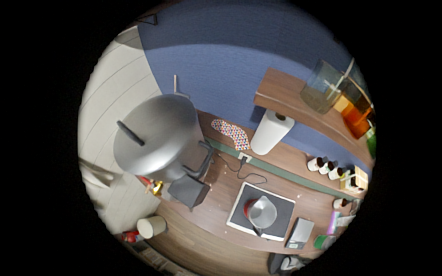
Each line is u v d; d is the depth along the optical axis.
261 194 0.458
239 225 0.377
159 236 0.846
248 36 0.218
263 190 0.475
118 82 0.334
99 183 0.278
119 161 0.136
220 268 0.668
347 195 0.358
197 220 0.422
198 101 0.578
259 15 0.150
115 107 0.379
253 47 0.242
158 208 1.071
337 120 0.155
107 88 0.282
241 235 0.387
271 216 0.315
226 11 0.164
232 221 0.387
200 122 0.576
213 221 0.425
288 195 0.499
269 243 0.353
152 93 0.601
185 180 0.236
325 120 0.149
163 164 0.148
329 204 0.430
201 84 0.459
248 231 0.365
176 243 0.836
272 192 0.512
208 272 0.608
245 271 0.628
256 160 0.527
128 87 0.412
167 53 0.361
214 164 0.595
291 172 0.436
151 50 0.361
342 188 0.341
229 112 0.541
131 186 0.636
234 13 0.165
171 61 0.398
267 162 0.463
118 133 0.166
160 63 0.428
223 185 0.531
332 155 0.401
